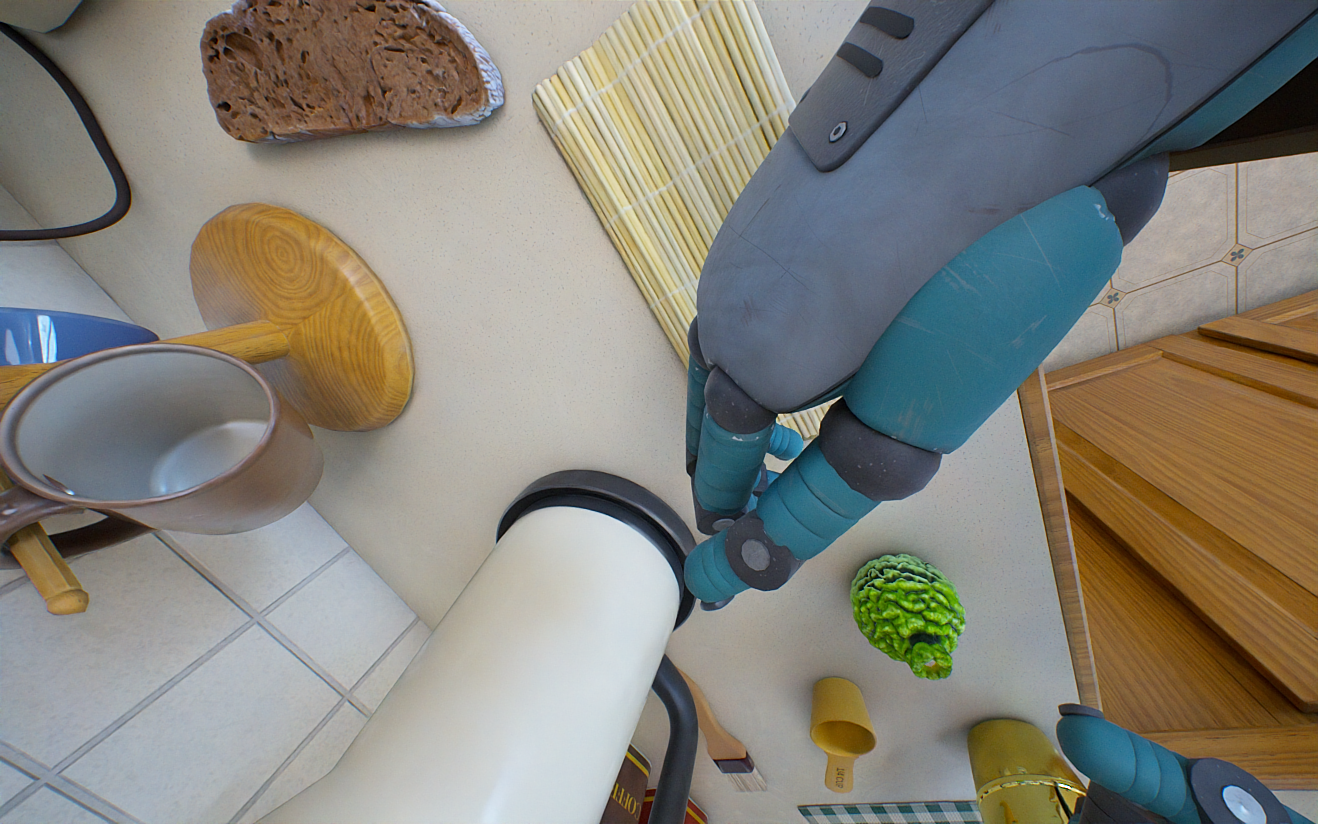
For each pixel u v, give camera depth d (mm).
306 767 338
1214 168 831
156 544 307
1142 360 842
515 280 257
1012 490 256
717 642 375
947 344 55
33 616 255
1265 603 429
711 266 86
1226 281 908
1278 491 517
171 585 307
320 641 371
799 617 340
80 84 254
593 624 226
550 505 294
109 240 303
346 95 216
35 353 201
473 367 292
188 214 280
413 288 273
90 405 185
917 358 57
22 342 199
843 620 332
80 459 185
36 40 247
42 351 203
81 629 268
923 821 437
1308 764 320
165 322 328
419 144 231
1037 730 336
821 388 69
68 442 179
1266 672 391
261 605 346
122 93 251
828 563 309
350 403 302
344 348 279
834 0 174
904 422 63
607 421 290
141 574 296
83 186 286
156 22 229
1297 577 437
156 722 282
